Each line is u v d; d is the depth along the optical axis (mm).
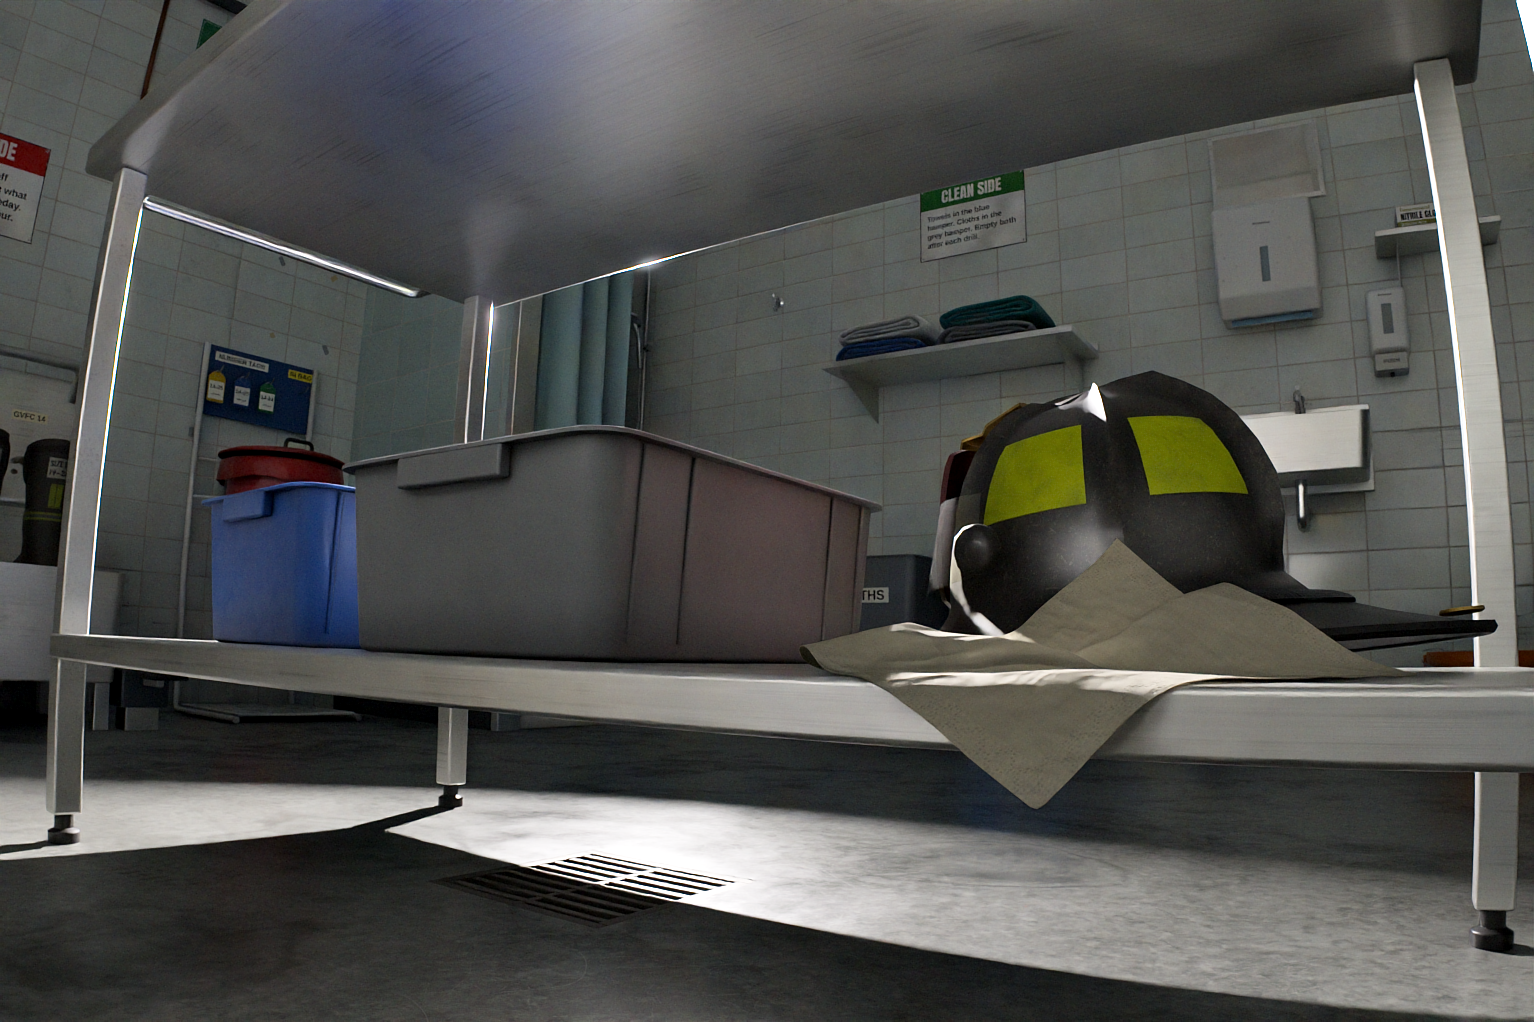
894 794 1793
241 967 680
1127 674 382
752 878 1095
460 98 991
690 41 898
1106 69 918
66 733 1011
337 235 1335
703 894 1015
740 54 919
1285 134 2751
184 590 2900
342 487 980
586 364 3288
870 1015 668
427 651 798
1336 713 326
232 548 1065
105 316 1071
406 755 2146
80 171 2648
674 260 4080
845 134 1071
